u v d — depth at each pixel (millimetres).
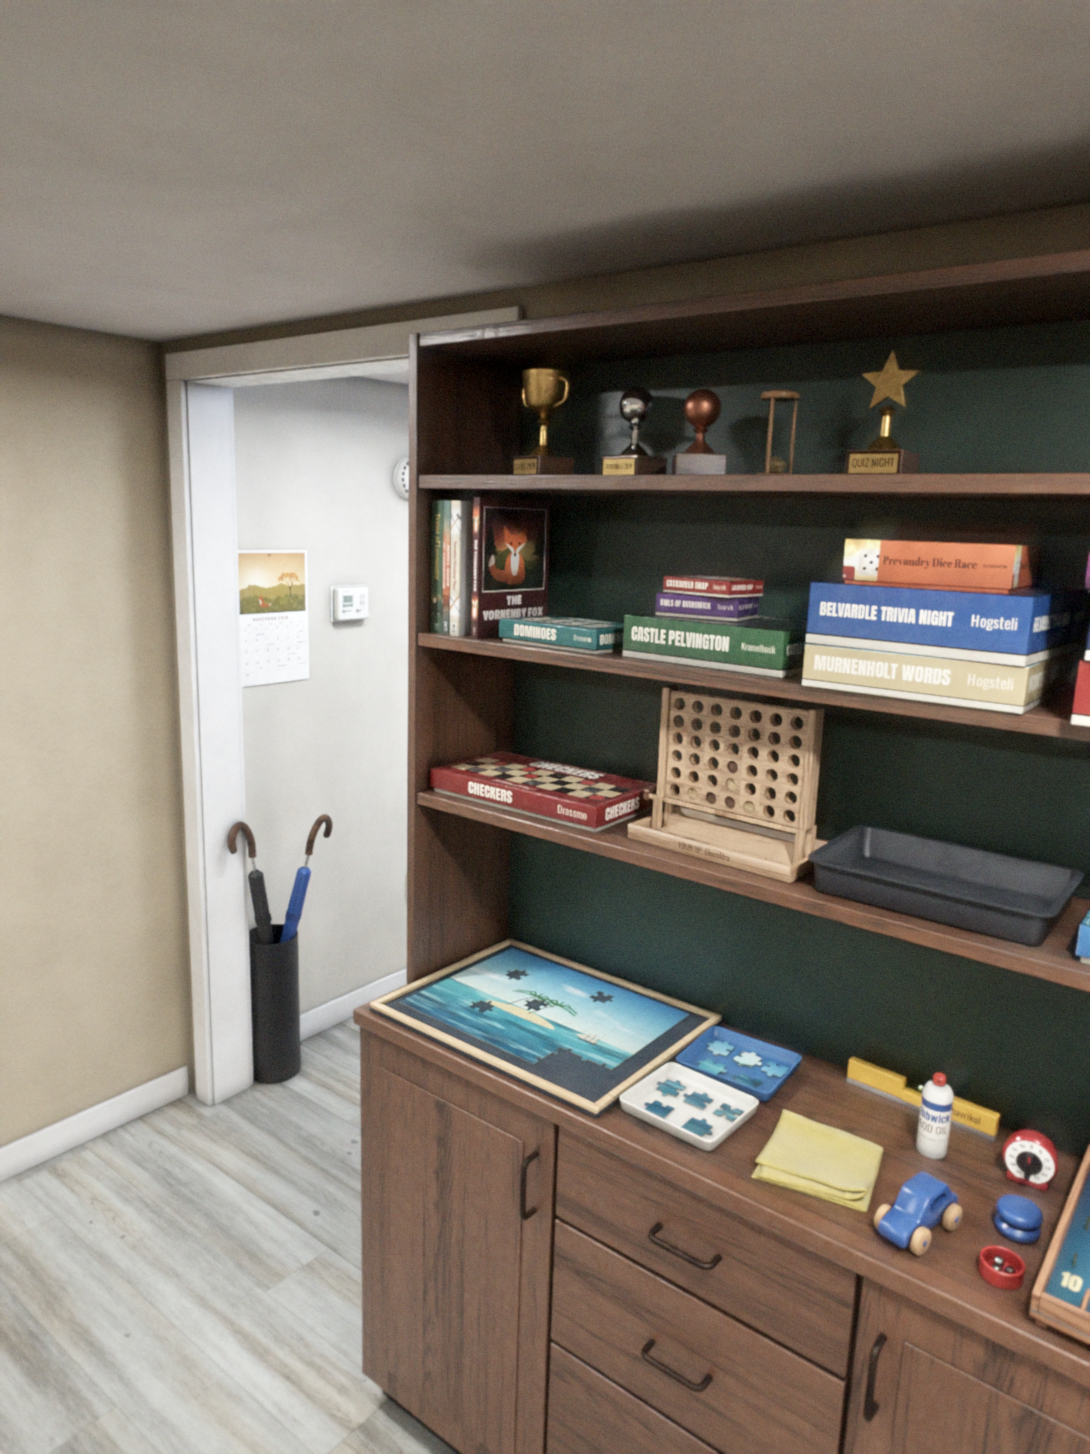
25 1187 2576
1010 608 1137
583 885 1946
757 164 1189
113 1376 2024
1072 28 848
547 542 1809
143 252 1693
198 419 2594
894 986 1578
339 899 3392
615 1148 1449
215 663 2741
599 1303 1526
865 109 1024
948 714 1205
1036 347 1332
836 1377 1287
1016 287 1134
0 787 2456
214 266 1774
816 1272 1279
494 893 2034
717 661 1424
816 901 1348
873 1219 1288
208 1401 1975
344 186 1318
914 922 1282
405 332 2036
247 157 1222
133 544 2631
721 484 1351
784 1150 1399
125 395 2555
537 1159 1566
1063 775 1383
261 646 2987
